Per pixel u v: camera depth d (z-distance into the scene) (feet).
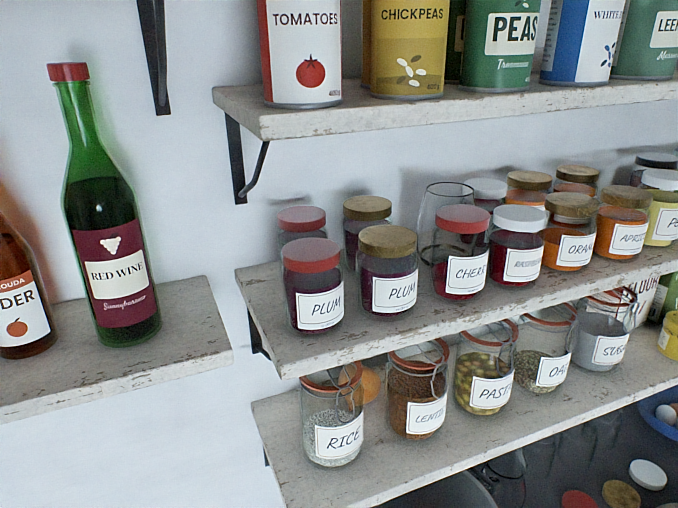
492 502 2.750
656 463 3.568
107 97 1.859
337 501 2.131
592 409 2.609
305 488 2.196
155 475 2.660
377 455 2.357
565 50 1.733
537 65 2.224
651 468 3.475
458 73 1.869
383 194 2.517
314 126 1.371
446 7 1.448
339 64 1.411
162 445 2.599
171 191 2.092
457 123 2.522
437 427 2.378
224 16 1.905
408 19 1.413
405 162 2.492
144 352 1.750
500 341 2.314
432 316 1.930
